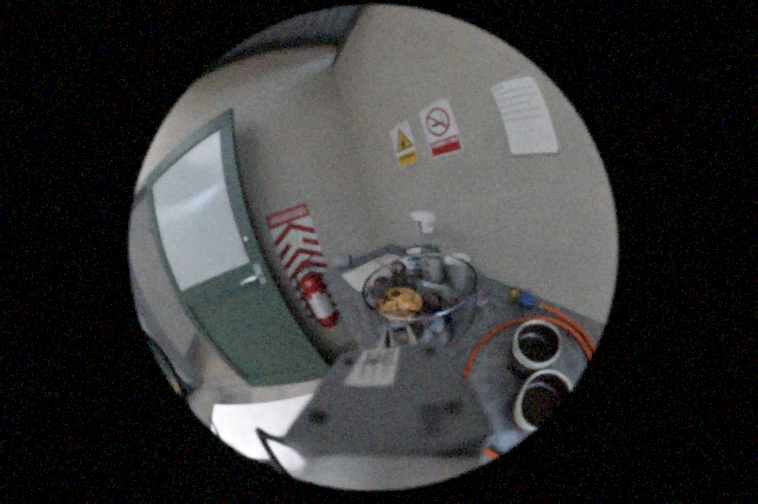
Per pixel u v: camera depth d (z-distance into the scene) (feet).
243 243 2.356
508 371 0.646
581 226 0.561
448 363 0.193
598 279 0.423
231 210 2.155
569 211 0.642
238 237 2.340
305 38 1.656
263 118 2.406
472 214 1.621
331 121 3.073
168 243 1.731
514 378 0.575
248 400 2.580
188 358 3.134
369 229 4.030
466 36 0.456
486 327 1.073
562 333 0.593
